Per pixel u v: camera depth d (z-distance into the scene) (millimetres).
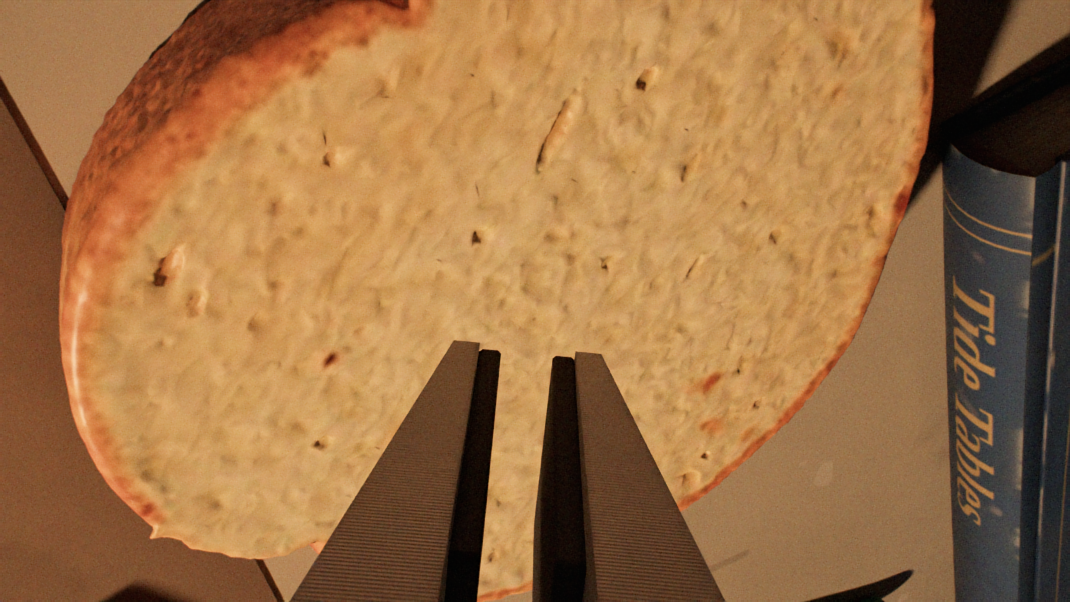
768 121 144
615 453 76
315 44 112
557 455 79
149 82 121
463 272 137
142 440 131
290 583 187
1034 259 186
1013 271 189
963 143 188
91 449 129
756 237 156
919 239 205
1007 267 190
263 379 134
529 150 131
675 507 70
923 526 267
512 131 128
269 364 133
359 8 112
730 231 153
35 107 127
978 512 246
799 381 178
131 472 133
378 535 63
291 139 117
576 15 123
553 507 74
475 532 69
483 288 140
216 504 142
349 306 133
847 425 230
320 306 131
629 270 149
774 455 226
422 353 142
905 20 144
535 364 152
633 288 151
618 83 130
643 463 75
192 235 119
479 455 78
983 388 216
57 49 124
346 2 111
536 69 125
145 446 132
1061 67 192
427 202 129
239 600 184
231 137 114
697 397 170
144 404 128
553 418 85
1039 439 222
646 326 157
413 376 143
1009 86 192
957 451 241
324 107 117
